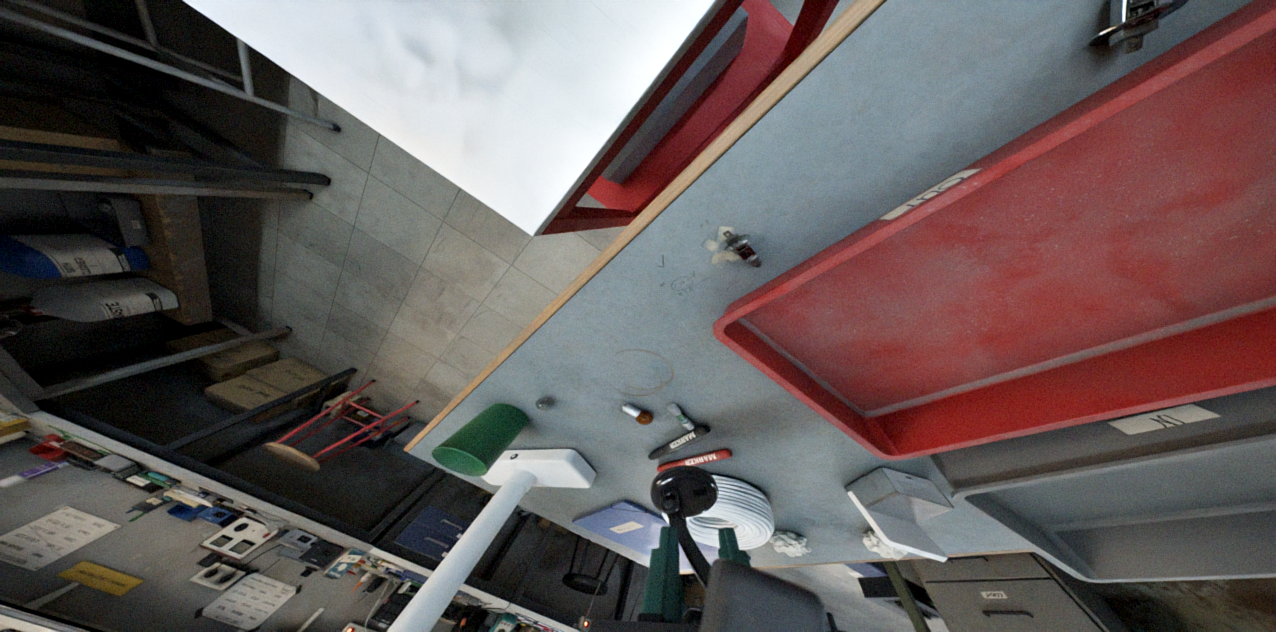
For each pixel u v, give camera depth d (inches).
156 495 53.45
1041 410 8.75
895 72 6.57
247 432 68.68
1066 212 7.29
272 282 59.11
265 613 53.36
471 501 84.13
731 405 13.63
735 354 11.91
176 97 40.37
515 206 13.41
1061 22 5.75
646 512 21.21
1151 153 6.44
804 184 8.12
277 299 62.00
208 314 58.79
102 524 50.70
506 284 47.63
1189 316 8.03
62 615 43.98
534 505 25.40
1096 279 7.96
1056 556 12.08
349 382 76.22
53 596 44.43
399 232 45.93
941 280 8.74
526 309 49.86
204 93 39.25
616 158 23.19
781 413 13.29
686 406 14.28
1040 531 13.67
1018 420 8.91
